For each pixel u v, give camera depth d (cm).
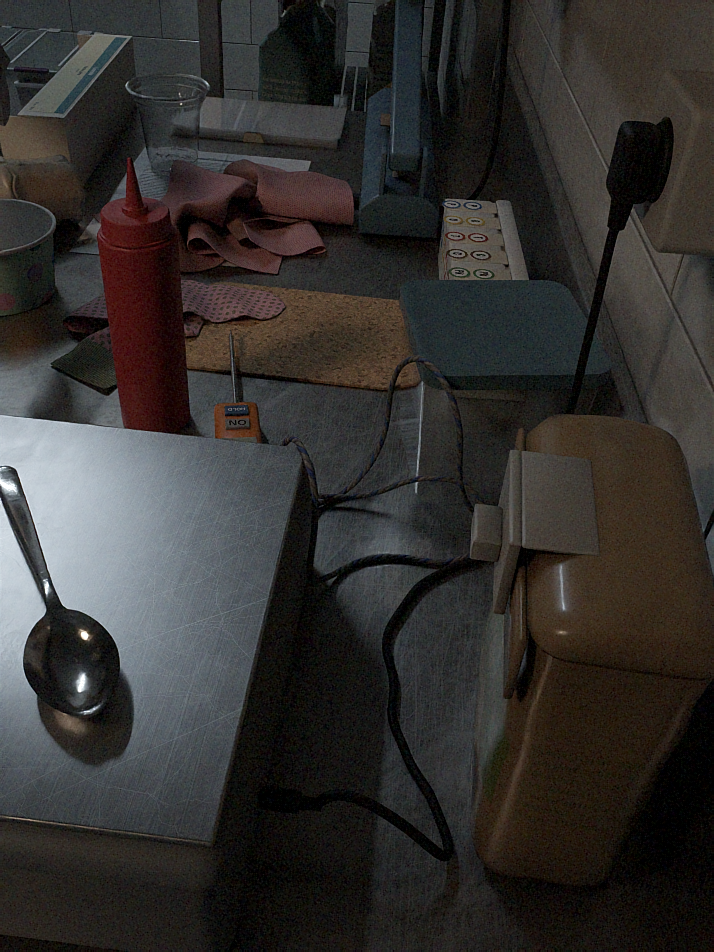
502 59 92.9
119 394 67.7
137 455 52.1
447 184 110.1
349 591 57.9
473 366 57.3
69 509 48.3
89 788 36.0
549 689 34.1
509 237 83.3
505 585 36.2
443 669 53.5
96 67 108.9
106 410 71.1
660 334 55.9
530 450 41.1
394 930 41.8
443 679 53.0
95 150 107.2
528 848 40.9
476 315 62.3
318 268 91.4
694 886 41.5
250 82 311.1
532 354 58.8
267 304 84.2
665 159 42.8
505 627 37.3
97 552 46.0
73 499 48.9
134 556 45.9
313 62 166.7
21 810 35.1
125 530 47.3
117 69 114.2
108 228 58.6
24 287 80.1
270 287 87.2
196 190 96.5
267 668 42.6
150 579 44.7
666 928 42.6
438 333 60.1
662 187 43.7
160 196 102.4
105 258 59.8
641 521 36.2
